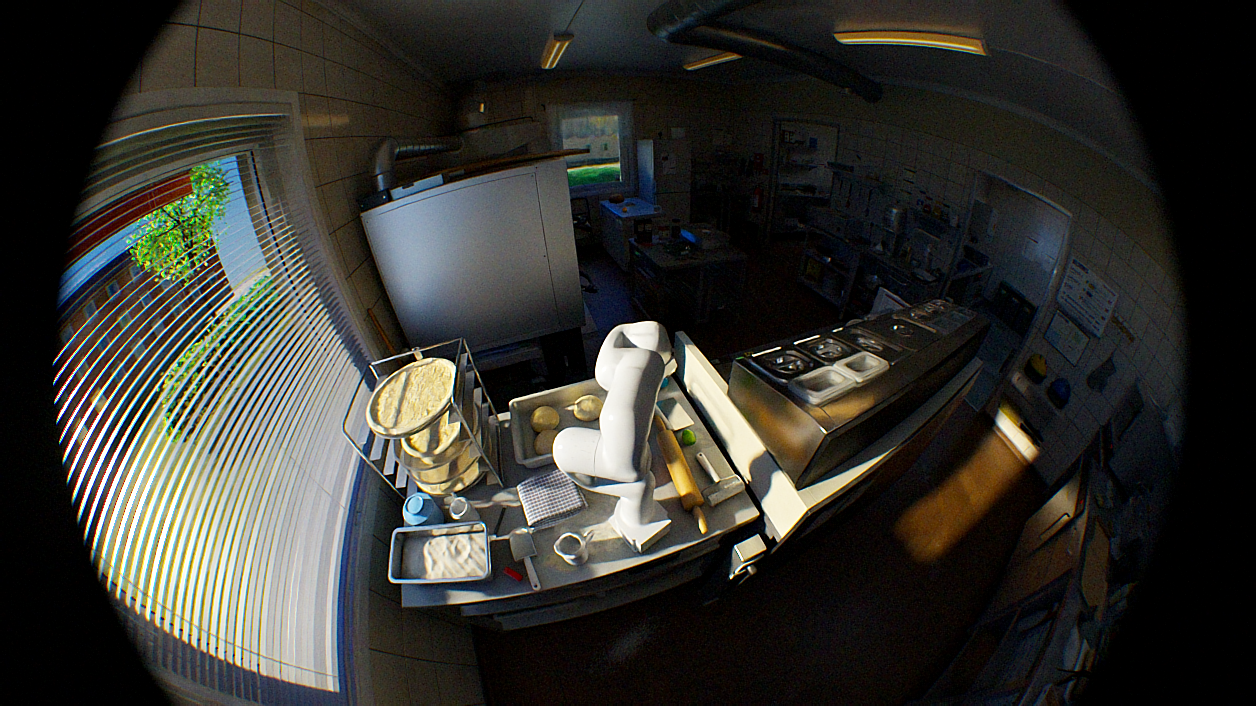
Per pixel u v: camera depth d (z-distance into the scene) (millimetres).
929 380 699
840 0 771
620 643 1163
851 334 933
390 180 1008
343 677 318
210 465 246
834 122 2693
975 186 1448
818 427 594
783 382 741
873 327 960
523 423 1169
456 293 1363
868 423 618
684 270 2801
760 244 4919
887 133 2113
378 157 928
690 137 4437
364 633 487
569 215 1331
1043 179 707
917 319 954
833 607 1135
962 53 586
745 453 911
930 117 1549
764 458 813
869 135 2337
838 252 3431
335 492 673
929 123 1595
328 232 832
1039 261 2208
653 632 1201
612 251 4578
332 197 840
